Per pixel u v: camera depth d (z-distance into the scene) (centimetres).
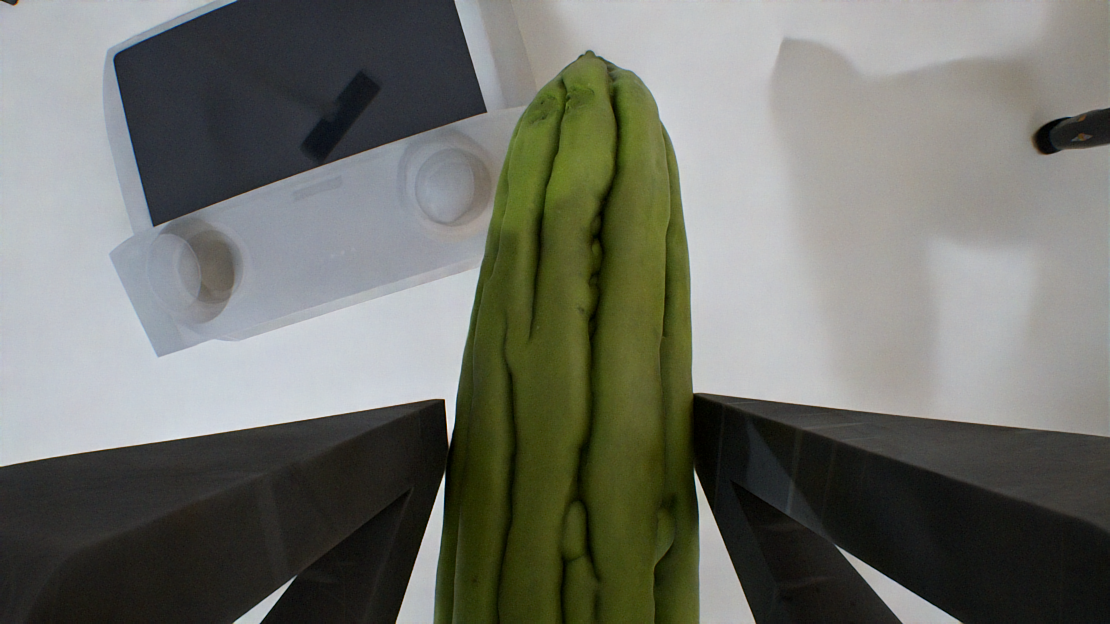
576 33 26.8
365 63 22.6
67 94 27.1
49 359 28.4
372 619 6.9
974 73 26.7
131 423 28.6
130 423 28.6
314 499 5.6
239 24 22.4
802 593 6.9
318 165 22.9
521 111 21.9
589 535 8.0
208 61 22.6
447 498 9.1
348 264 21.8
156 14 26.8
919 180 27.2
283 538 5.0
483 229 21.7
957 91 26.8
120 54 22.6
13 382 28.5
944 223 27.4
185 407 28.5
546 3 26.7
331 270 21.8
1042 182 27.1
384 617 7.3
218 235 21.7
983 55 26.6
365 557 7.4
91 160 27.4
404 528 8.1
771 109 27.0
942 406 28.2
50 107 27.2
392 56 22.5
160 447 5.4
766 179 27.3
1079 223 27.3
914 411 28.2
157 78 22.6
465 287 27.9
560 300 9.0
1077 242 27.4
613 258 9.5
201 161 22.9
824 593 6.8
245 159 22.9
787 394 28.2
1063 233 27.3
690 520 8.6
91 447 28.8
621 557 7.7
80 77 27.1
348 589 7.0
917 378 28.1
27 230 27.8
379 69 22.6
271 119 22.8
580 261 9.4
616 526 7.8
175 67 22.6
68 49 26.9
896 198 27.3
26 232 27.8
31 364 28.4
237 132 22.8
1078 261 27.4
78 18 26.8
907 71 26.7
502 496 8.3
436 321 28.0
